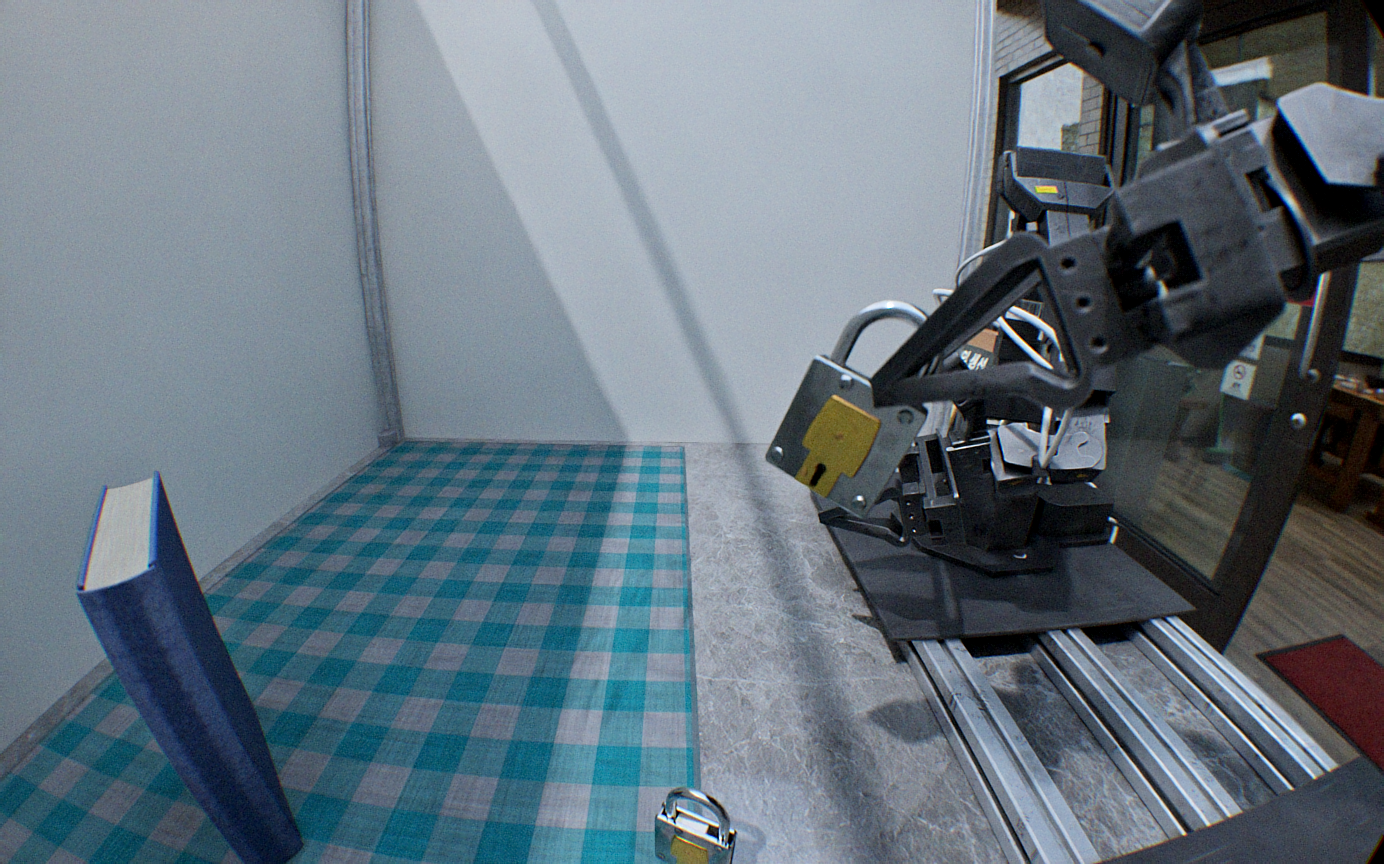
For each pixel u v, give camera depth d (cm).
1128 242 9.5
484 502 77.2
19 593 30.7
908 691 43.5
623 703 42.5
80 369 38.0
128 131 39.4
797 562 63.7
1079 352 12.8
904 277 92.3
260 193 61.7
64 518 36.2
